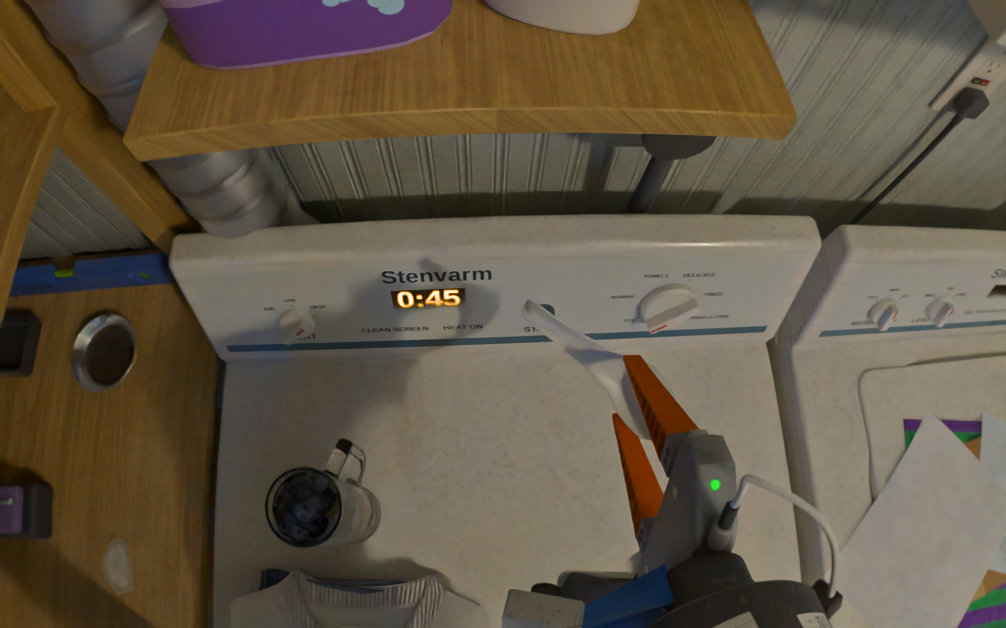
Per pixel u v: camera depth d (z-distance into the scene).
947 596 0.532
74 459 0.613
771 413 0.633
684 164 0.616
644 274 0.552
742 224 0.536
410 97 0.244
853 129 0.545
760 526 0.584
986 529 0.559
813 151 0.587
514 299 0.570
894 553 0.561
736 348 0.662
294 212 0.576
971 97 0.446
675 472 0.272
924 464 0.595
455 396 0.635
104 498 0.598
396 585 0.528
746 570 0.246
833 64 0.455
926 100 0.489
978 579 0.537
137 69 0.310
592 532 0.582
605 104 0.244
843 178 0.638
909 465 0.595
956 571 0.543
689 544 0.251
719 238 0.529
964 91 0.455
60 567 0.561
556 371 0.648
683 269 0.549
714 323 0.616
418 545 0.574
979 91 0.447
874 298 0.583
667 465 0.290
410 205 0.679
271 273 0.525
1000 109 0.484
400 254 0.520
